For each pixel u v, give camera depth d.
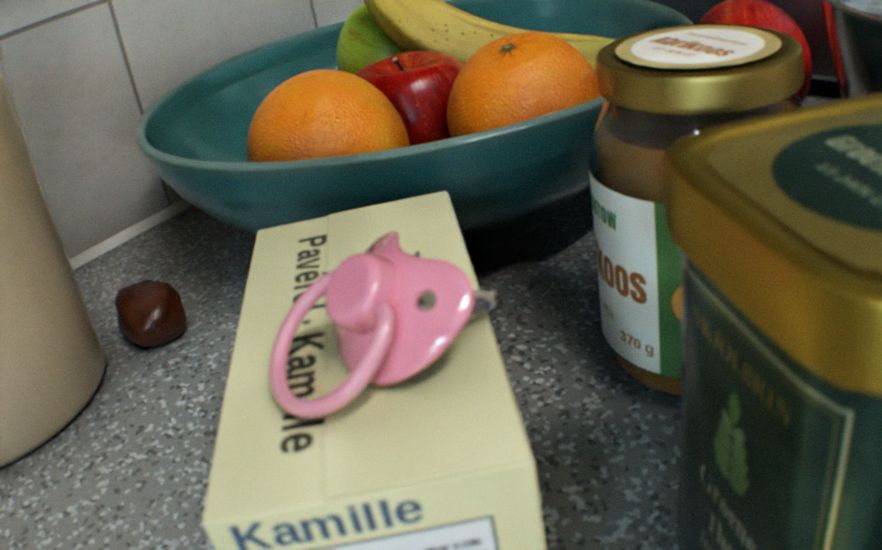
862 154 0.147
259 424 0.173
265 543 0.152
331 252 0.241
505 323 0.330
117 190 0.474
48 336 0.301
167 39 0.477
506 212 0.324
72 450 0.300
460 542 0.157
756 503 0.151
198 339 0.360
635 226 0.241
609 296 0.268
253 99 0.496
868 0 0.356
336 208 0.305
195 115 0.455
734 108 0.215
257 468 0.160
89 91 0.446
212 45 0.503
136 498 0.269
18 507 0.273
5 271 0.280
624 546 0.218
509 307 0.340
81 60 0.438
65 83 0.434
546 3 0.503
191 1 0.484
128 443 0.299
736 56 0.222
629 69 0.227
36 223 0.298
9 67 0.406
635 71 0.225
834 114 0.168
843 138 0.155
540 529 0.158
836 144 0.153
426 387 0.174
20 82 0.413
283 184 0.300
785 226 0.128
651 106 0.223
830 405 0.121
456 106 0.368
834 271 0.112
